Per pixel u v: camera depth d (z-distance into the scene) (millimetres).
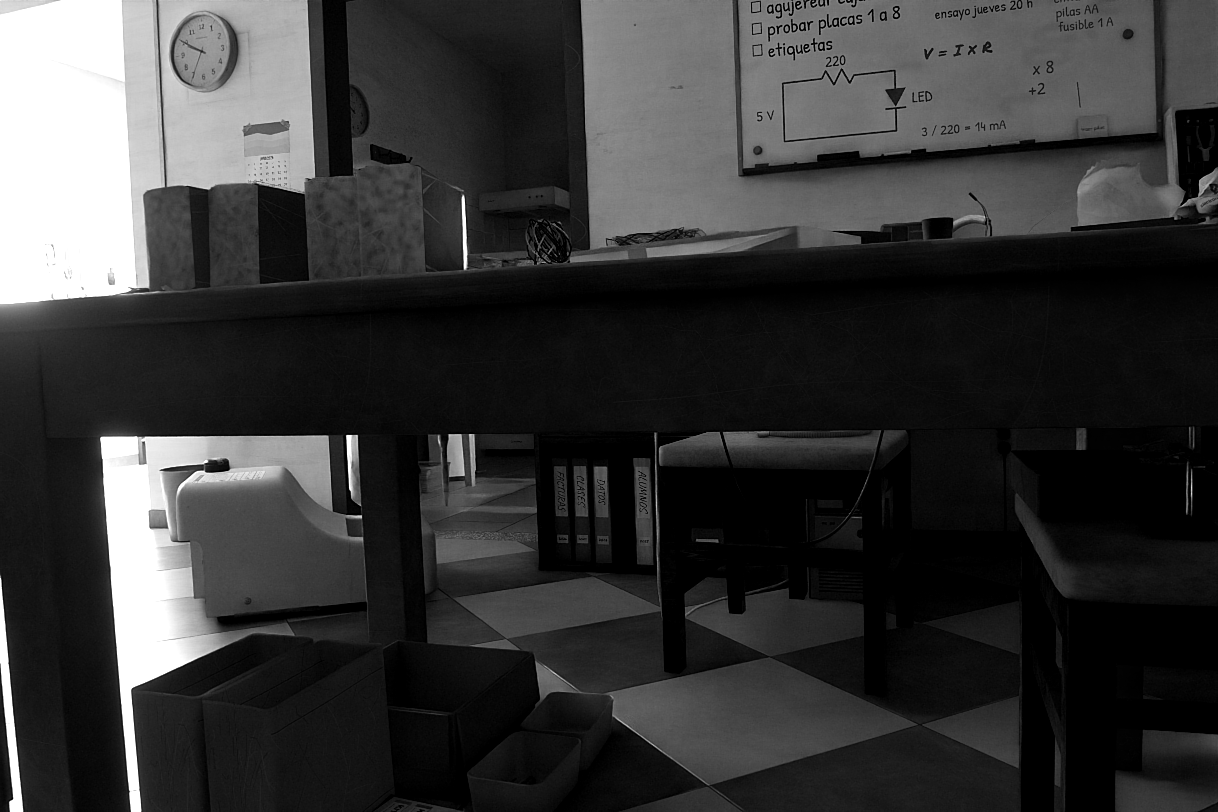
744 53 2942
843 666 1916
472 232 6022
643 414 802
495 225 6351
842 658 1965
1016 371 713
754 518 3027
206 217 1005
